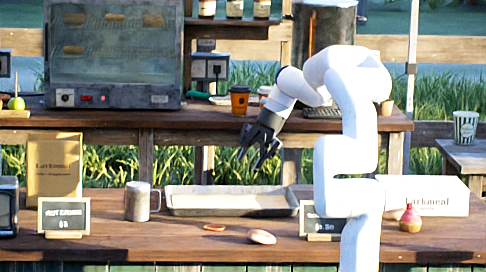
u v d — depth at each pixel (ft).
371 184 10.991
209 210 13.106
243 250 12.073
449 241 12.519
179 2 18.896
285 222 13.021
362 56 11.597
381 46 23.268
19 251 11.934
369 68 11.375
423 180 13.768
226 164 27.007
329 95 12.178
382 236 12.621
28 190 13.299
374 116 11.082
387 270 12.368
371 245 11.026
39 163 13.256
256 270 12.283
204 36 20.467
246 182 27.594
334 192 10.902
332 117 19.038
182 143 18.848
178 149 27.416
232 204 13.573
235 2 20.112
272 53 23.163
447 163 20.682
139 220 12.878
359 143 10.988
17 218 12.208
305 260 12.131
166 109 19.466
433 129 23.625
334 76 11.150
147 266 12.205
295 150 23.614
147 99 19.189
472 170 19.065
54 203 12.308
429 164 28.049
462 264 12.405
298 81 12.310
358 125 11.014
